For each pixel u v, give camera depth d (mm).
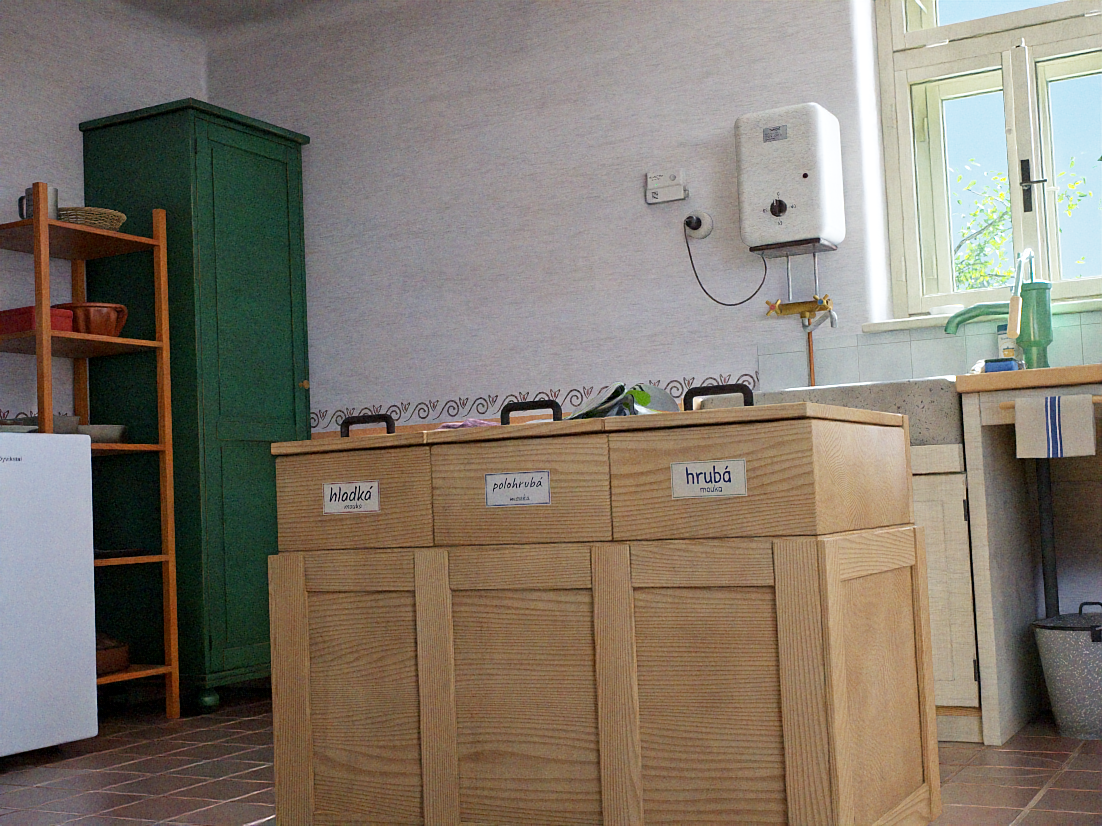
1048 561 3622
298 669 2230
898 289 4182
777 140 3921
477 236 4646
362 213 4873
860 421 2063
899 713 2125
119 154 4607
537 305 4529
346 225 4904
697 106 4285
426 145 4755
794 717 1840
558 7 4528
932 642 3315
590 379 4429
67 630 3699
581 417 2283
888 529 2142
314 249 4967
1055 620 3367
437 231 4722
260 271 4720
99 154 4650
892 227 4197
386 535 2173
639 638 1963
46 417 3972
